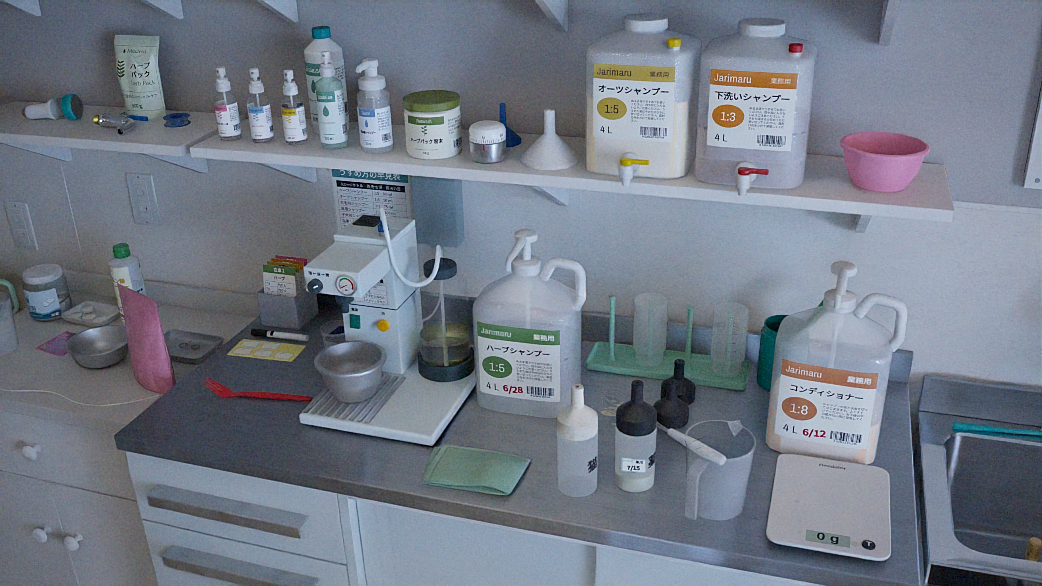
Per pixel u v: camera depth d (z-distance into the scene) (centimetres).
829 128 162.2
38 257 232.0
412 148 166.2
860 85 157.7
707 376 177.9
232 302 215.9
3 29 206.6
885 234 166.7
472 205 189.3
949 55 151.5
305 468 155.7
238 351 190.9
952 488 173.5
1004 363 169.7
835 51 156.7
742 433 161.8
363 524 160.6
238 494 163.8
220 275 216.4
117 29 197.5
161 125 190.4
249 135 182.2
